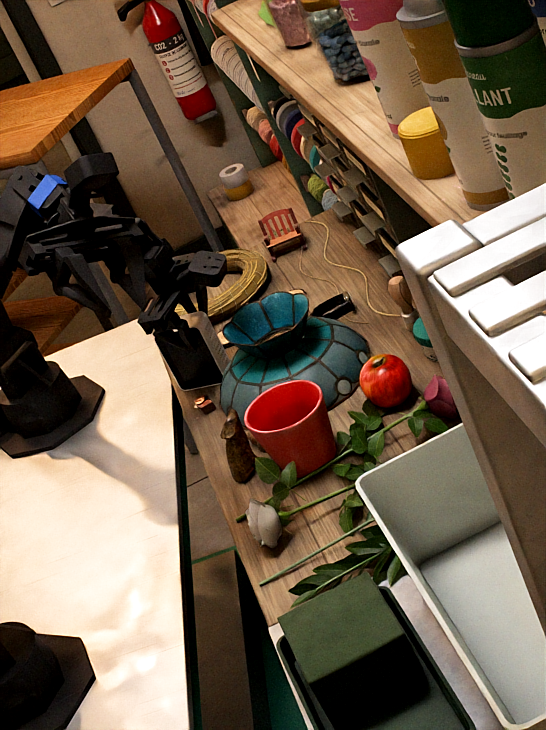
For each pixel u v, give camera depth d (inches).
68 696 61.21
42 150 115.67
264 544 61.06
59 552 72.40
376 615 49.32
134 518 72.30
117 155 158.68
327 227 86.30
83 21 149.54
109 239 55.09
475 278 15.31
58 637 65.39
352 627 49.29
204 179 163.17
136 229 56.23
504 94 36.24
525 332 14.13
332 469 63.89
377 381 64.76
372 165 51.24
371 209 77.13
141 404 82.60
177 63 149.54
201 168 162.36
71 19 149.04
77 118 120.02
